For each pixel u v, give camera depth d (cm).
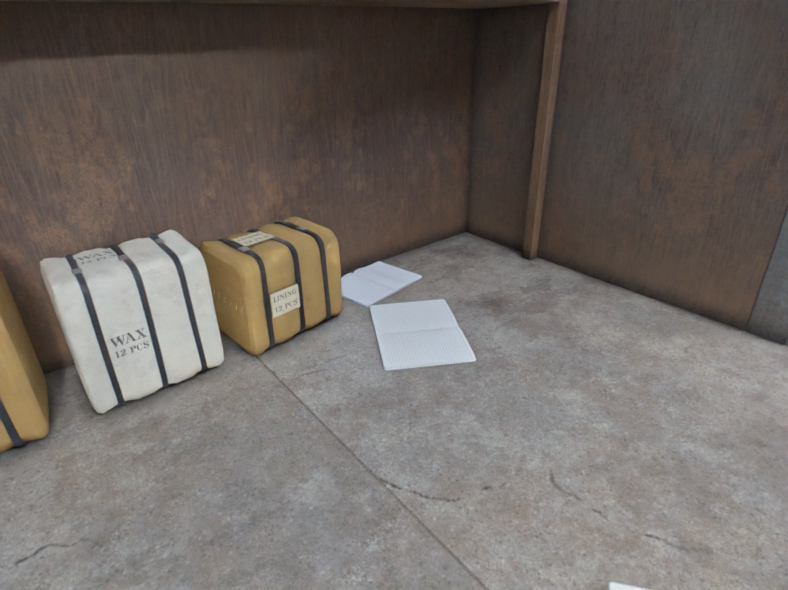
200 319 122.5
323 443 107.0
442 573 80.2
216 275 135.6
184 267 115.8
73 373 132.3
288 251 132.8
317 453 104.4
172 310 116.6
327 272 144.0
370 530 87.6
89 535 88.0
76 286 103.6
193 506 93.1
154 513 91.9
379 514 90.5
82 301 103.9
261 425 112.5
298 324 141.7
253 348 134.0
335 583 79.1
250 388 124.7
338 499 93.8
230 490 96.3
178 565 82.5
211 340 125.9
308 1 128.0
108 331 109.1
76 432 111.8
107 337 109.4
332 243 141.9
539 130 171.3
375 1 134.3
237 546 85.4
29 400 102.5
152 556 84.1
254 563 82.5
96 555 84.4
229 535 87.4
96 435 110.8
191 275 117.0
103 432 111.6
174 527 89.1
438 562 81.9
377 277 178.0
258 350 134.2
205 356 126.8
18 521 90.9
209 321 123.9
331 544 85.3
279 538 86.6
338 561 82.5
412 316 153.4
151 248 118.9
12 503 94.6
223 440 108.5
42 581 80.4
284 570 81.3
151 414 116.8
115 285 107.1
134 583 79.9
